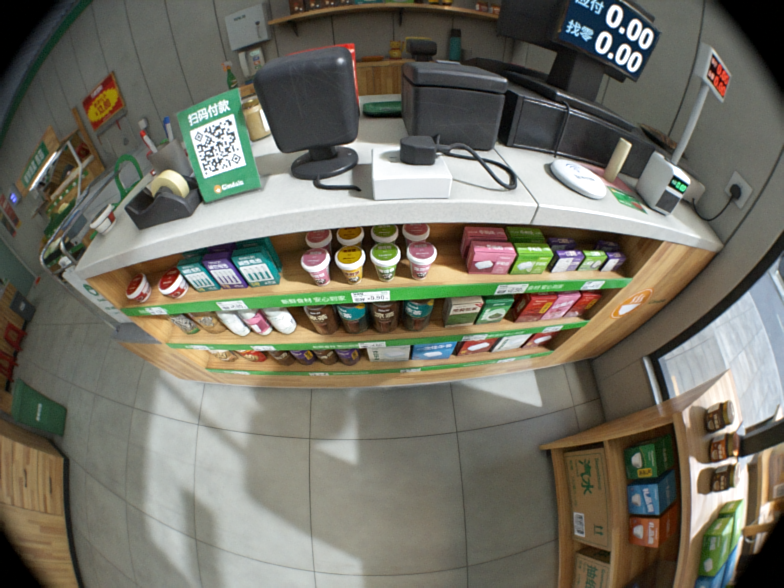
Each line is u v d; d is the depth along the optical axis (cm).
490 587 51.3
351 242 40.4
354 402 100.1
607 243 42.4
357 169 31.1
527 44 92.2
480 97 26.7
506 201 26.8
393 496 78.6
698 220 31.3
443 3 85.5
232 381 89.1
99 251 28.1
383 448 89.5
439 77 24.6
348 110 23.1
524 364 85.9
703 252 31.2
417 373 81.9
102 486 57.8
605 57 19.6
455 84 25.4
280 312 53.0
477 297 52.7
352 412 97.8
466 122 30.3
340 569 60.3
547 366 94.0
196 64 96.9
